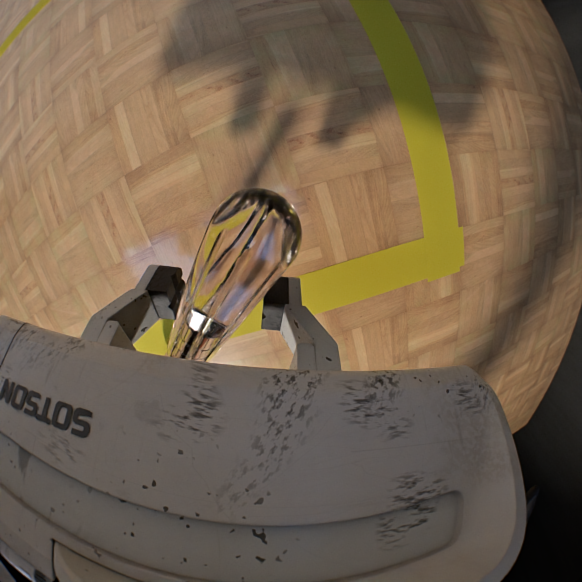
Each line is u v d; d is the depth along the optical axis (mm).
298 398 52
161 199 136
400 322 178
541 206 135
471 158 125
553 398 857
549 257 156
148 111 111
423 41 89
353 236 150
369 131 122
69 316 171
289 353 187
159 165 127
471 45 83
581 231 141
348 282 163
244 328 176
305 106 116
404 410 52
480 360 205
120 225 141
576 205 129
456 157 126
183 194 136
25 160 107
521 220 142
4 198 116
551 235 146
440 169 130
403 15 80
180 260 153
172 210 139
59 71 79
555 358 229
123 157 122
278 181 135
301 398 52
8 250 138
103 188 129
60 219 134
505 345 199
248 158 129
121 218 139
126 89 101
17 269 148
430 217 144
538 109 95
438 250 154
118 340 66
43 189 121
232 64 102
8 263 144
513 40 66
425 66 99
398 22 84
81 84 91
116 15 67
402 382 58
